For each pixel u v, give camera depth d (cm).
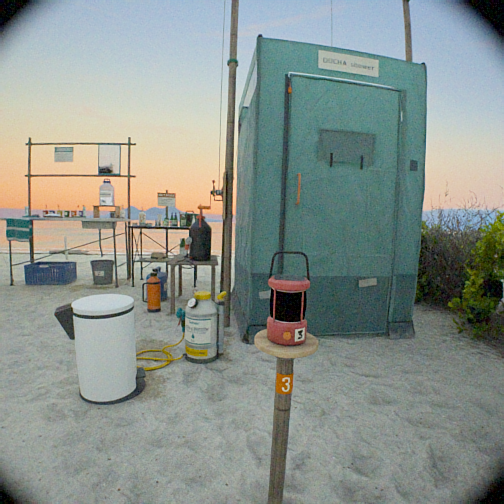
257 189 181.2
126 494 76.5
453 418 112.5
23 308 239.7
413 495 76.5
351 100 181.9
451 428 106.2
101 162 368.0
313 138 180.9
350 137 183.4
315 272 193.0
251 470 89.0
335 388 139.6
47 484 74.9
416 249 200.3
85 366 117.2
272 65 173.1
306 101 178.4
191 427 109.1
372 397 131.4
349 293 197.4
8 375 132.9
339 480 84.7
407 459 91.9
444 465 87.2
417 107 187.3
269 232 185.0
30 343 172.4
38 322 209.6
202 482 83.4
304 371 156.2
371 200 190.6
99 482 79.5
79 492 74.5
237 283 251.6
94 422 107.2
